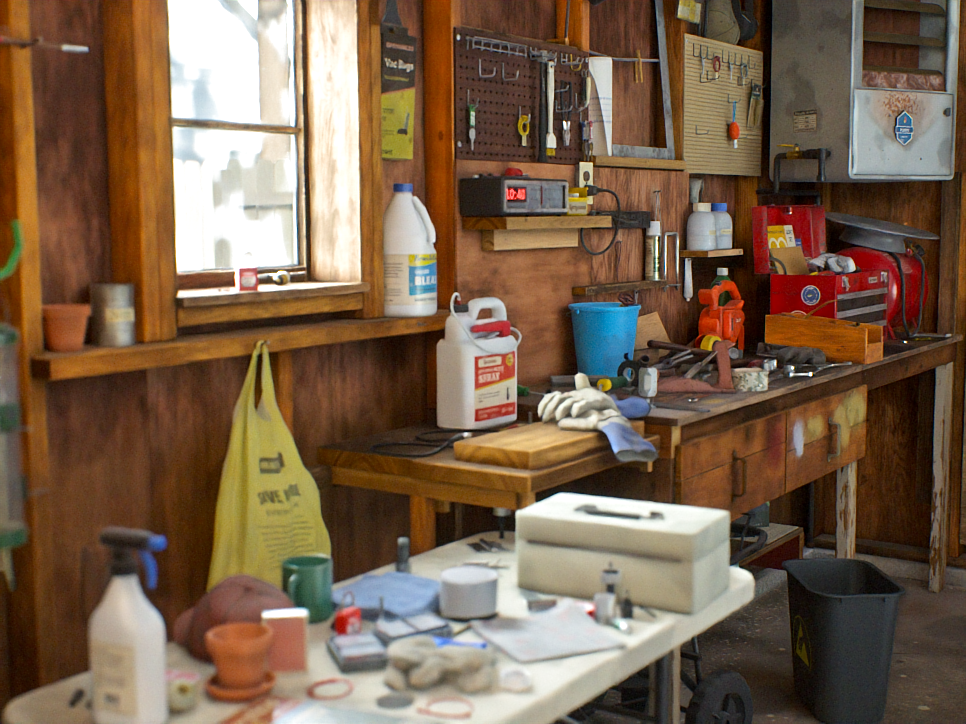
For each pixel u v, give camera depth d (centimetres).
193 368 262.6
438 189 318.6
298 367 287.8
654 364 378.9
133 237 240.0
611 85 375.5
